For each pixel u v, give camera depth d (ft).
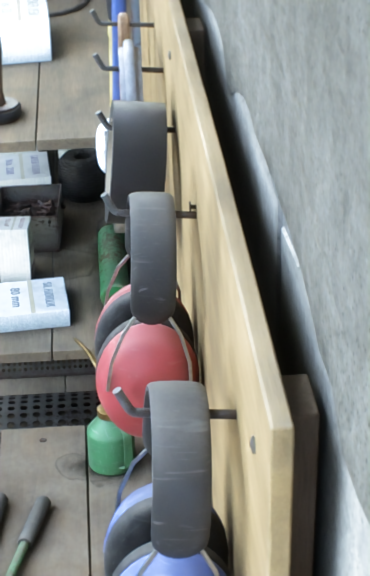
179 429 2.617
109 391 3.545
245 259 2.638
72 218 9.652
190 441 2.605
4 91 8.153
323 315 2.251
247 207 3.376
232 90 3.507
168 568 2.708
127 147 4.064
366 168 1.826
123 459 7.492
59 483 7.495
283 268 2.782
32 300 8.392
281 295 2.838
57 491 7.432
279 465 2.170
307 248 2.398
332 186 2.093
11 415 9.914
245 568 2.671
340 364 2.097
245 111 3.306
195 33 4.125
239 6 3.252
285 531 2.235
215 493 3.381
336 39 1.980
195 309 3.762
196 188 3.454
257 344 2.360
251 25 3.024
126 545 2.908
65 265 9.030
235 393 2.703
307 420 2.288
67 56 8.666
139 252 3.392
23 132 7.554
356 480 1.992
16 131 7.573
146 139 4.073
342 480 2.193
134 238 3.402
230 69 3.509
